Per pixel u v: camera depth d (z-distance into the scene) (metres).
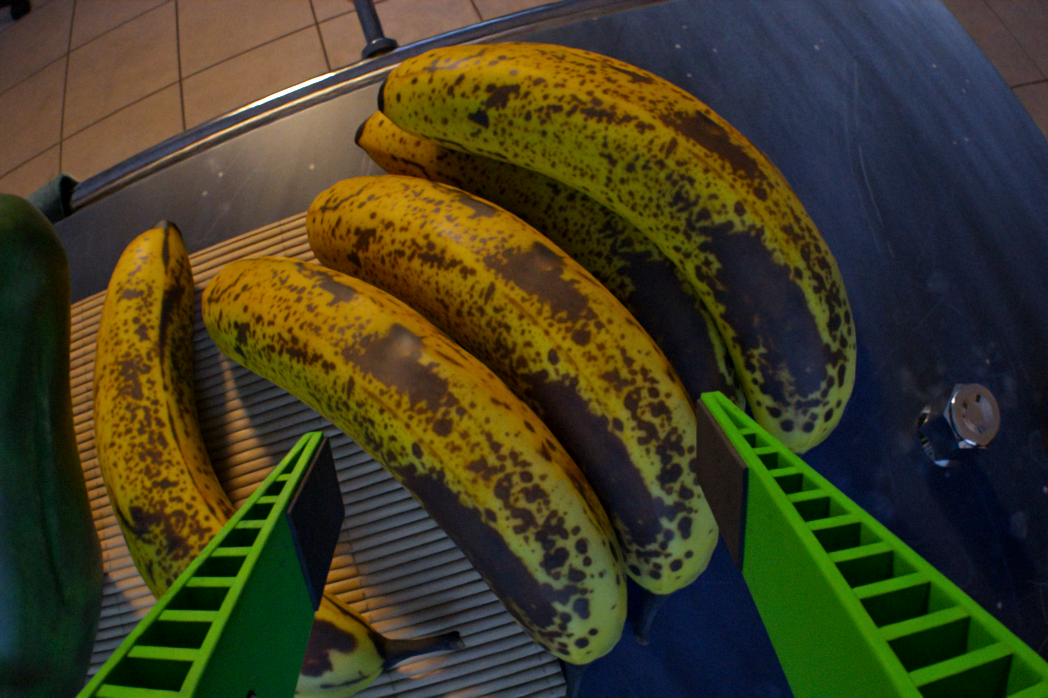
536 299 0.185
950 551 0.220
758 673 0.210
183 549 0.190
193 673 0.074
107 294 0.222
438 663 0.211
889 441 0.234
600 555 0.171
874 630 0.072
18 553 0.162
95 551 0.198
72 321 0.254
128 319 0.216
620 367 0.181
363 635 0.197
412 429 0.171
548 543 0.168
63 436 0.174
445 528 0.179
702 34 0.297
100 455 0.203
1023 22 1.329
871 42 0.298
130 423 0.202
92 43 1.352
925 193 0.268
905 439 0.234
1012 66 1.271
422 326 0.186
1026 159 0.276
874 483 0.230
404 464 0.175
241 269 0.216
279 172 0.277
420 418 0.171
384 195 0.215
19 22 1.424
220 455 0.234
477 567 0.180
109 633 0.213
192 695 0.071
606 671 0.213
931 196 0.268
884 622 0.080
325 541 0.132
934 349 0.245
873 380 0.242
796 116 0.281
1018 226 0.263
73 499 0.182
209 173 0.279
